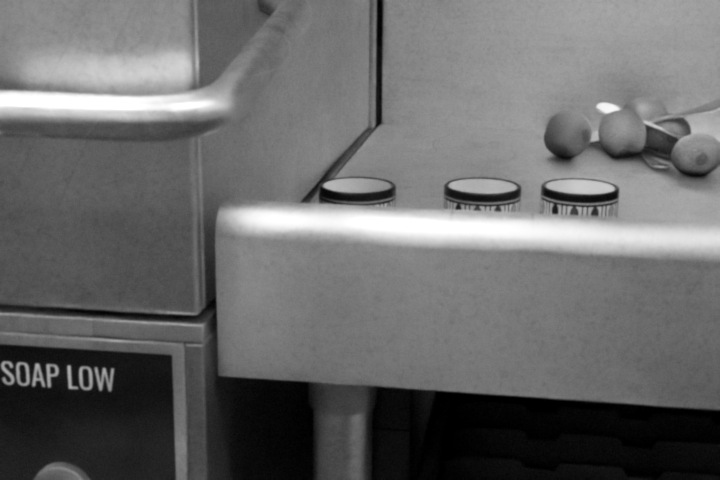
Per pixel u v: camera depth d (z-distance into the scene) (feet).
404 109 4.668
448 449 3.449
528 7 4.499
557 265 2.354
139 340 2.463
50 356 2.499
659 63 4.478
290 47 2.519
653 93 4.509
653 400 2.394
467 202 2.632
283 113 3.115
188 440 2.508
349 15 4.022
